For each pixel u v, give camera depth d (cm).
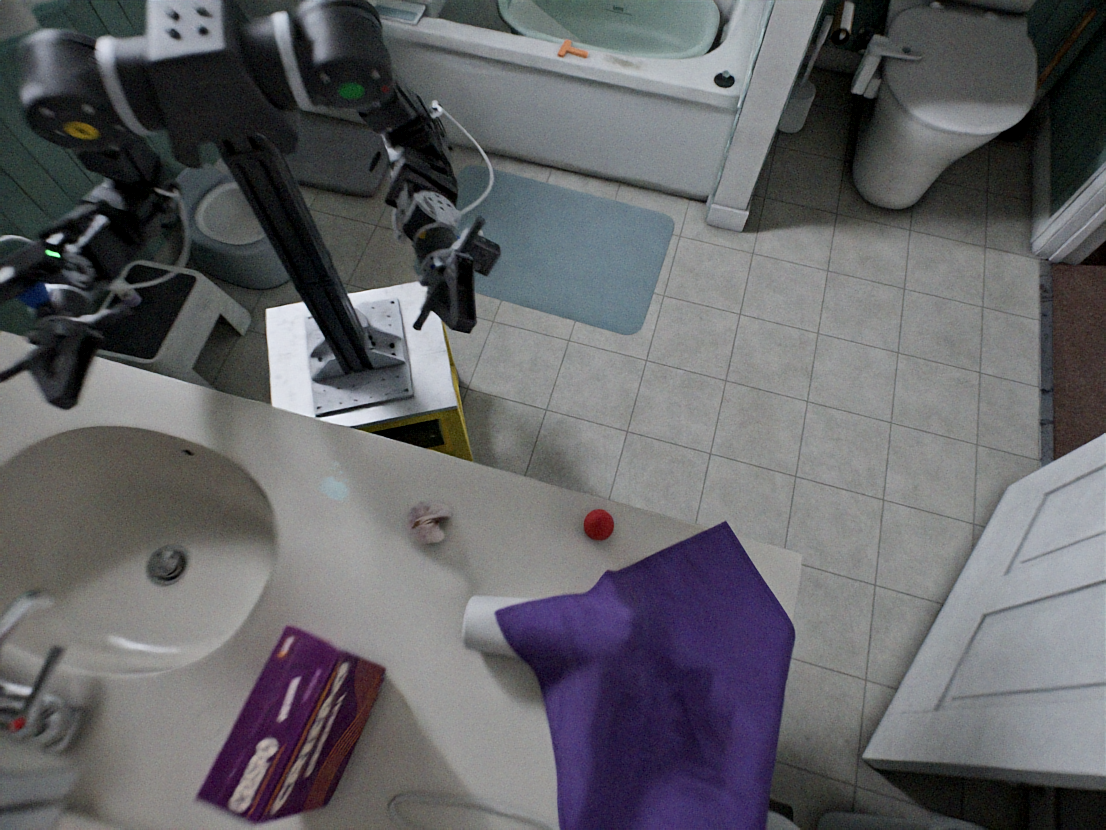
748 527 180.6
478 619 83.0
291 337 148.6
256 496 106.5
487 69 200.0
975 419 193.9
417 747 83.0
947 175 230.6
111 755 82.4
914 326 206.3
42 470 102.6
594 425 192.2
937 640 161.4
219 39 75.6
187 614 102.9
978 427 192.9
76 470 106.2
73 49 77.6
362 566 91.8
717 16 211.0
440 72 205.7
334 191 225.0
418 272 212.6
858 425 192.9
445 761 82.4
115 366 103.9
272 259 202.0
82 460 105.5
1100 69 207.3
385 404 142.2
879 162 211.4
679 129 199.5
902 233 220.5
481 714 84.5
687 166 210.7
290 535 93.5
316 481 96.7
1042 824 148.7
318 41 79.2
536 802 80.7
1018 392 197.5
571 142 215.3
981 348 203.3
